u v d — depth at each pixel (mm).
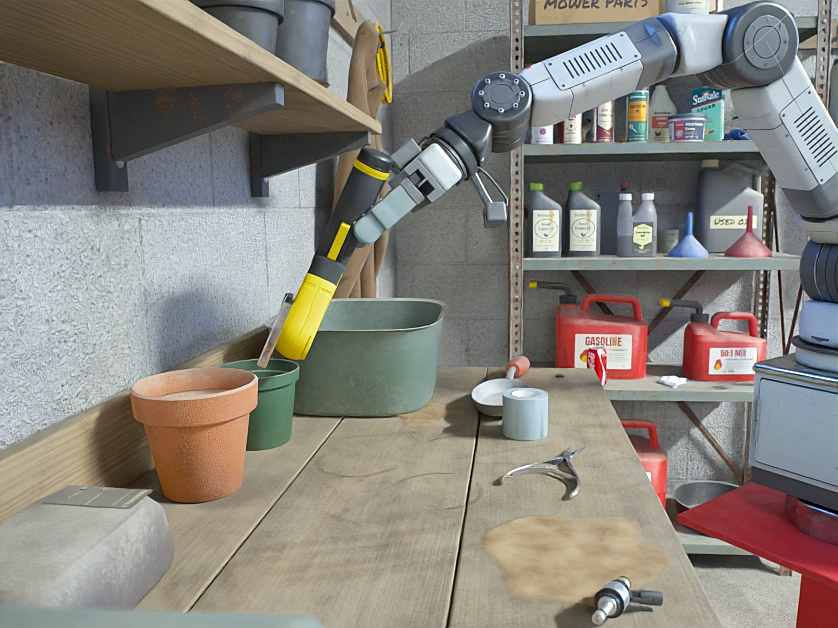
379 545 553
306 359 878
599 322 2146
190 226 895
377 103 1526
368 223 726
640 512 602
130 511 479
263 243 1163
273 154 1093
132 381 757
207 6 680
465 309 2478
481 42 2324
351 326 1157
